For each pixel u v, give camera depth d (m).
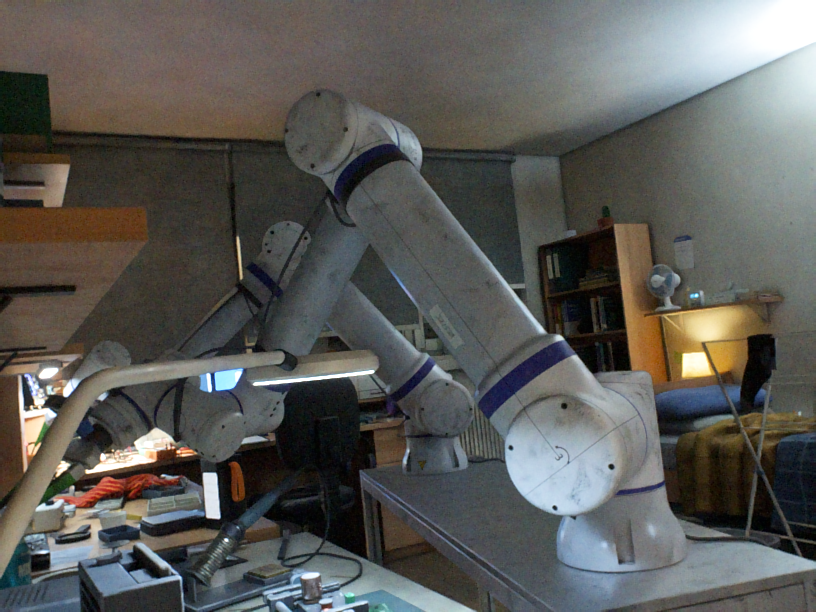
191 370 0.498
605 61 3.909
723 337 4.549
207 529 1.552
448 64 3.732
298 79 3.728
